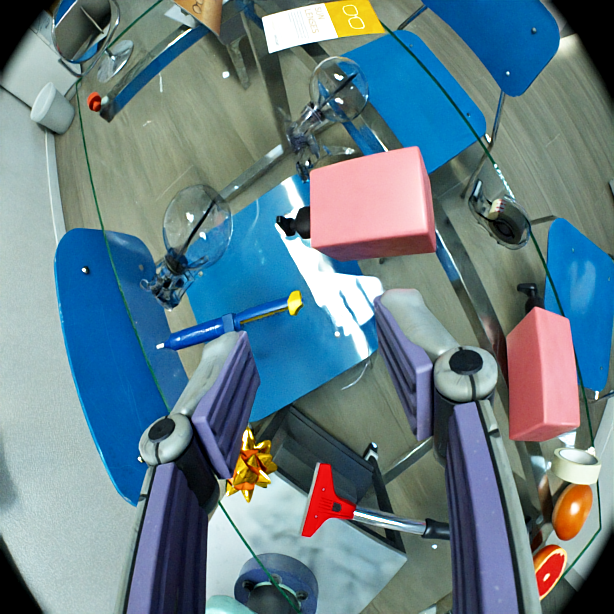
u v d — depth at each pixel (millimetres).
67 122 1310
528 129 1030
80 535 649
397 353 59
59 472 708
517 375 297
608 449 785
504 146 1047
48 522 551
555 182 1005
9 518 413
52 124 1209
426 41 1105
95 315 397
